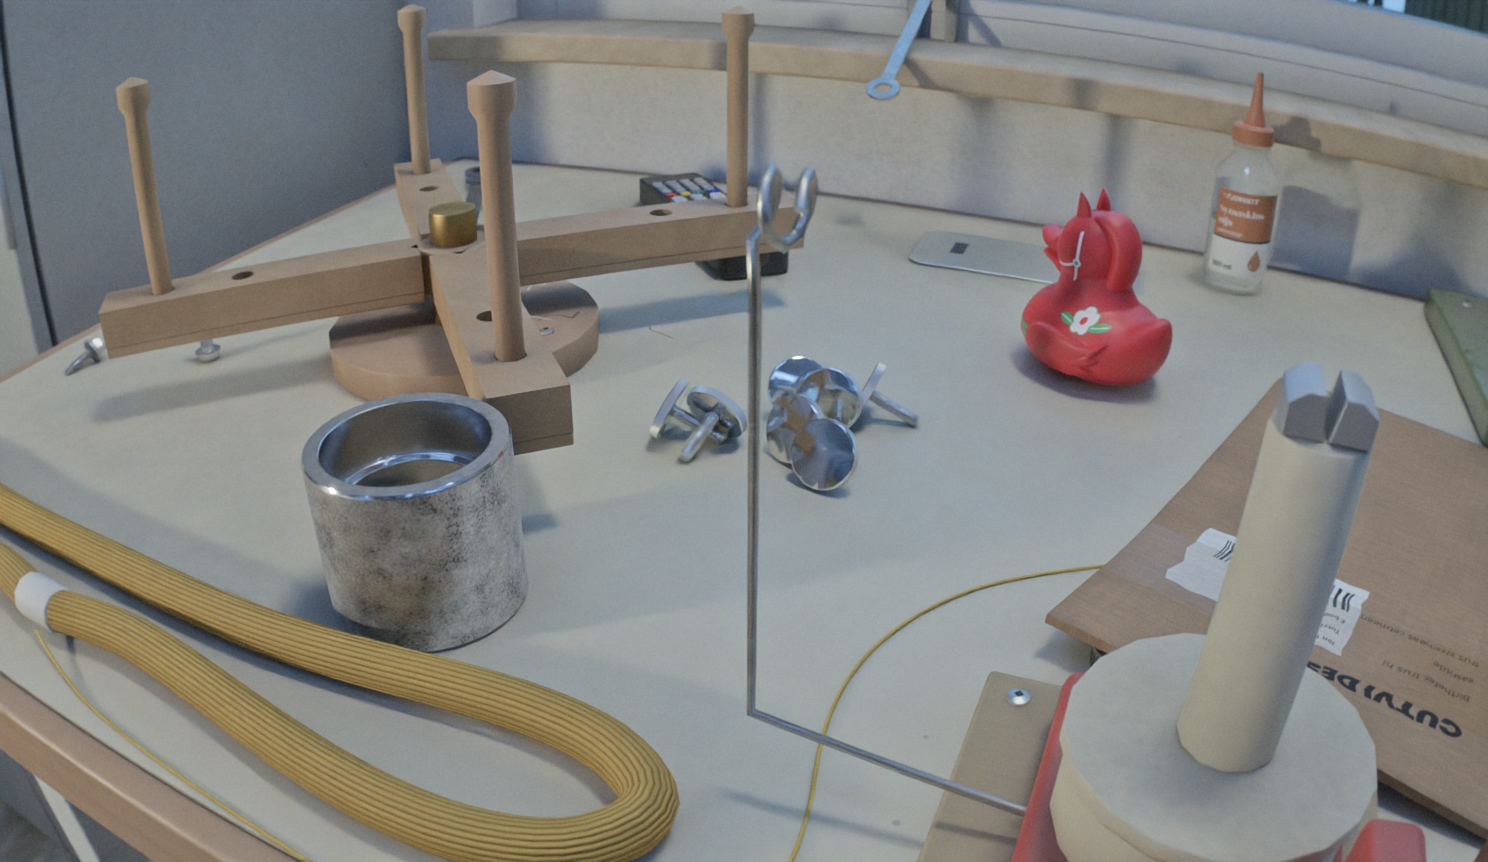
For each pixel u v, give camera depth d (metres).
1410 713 0.316
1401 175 0.683
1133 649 0.274
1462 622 0.361
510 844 0.270
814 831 0.296
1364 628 0.362
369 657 0.334
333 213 0.826
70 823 0.592
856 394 0.493
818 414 0.469
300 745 0.295
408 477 0.398
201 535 0.418
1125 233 0.521
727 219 0.598
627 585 0.400
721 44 0.811
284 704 0.333
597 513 0.443
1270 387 0.558
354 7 0.874
